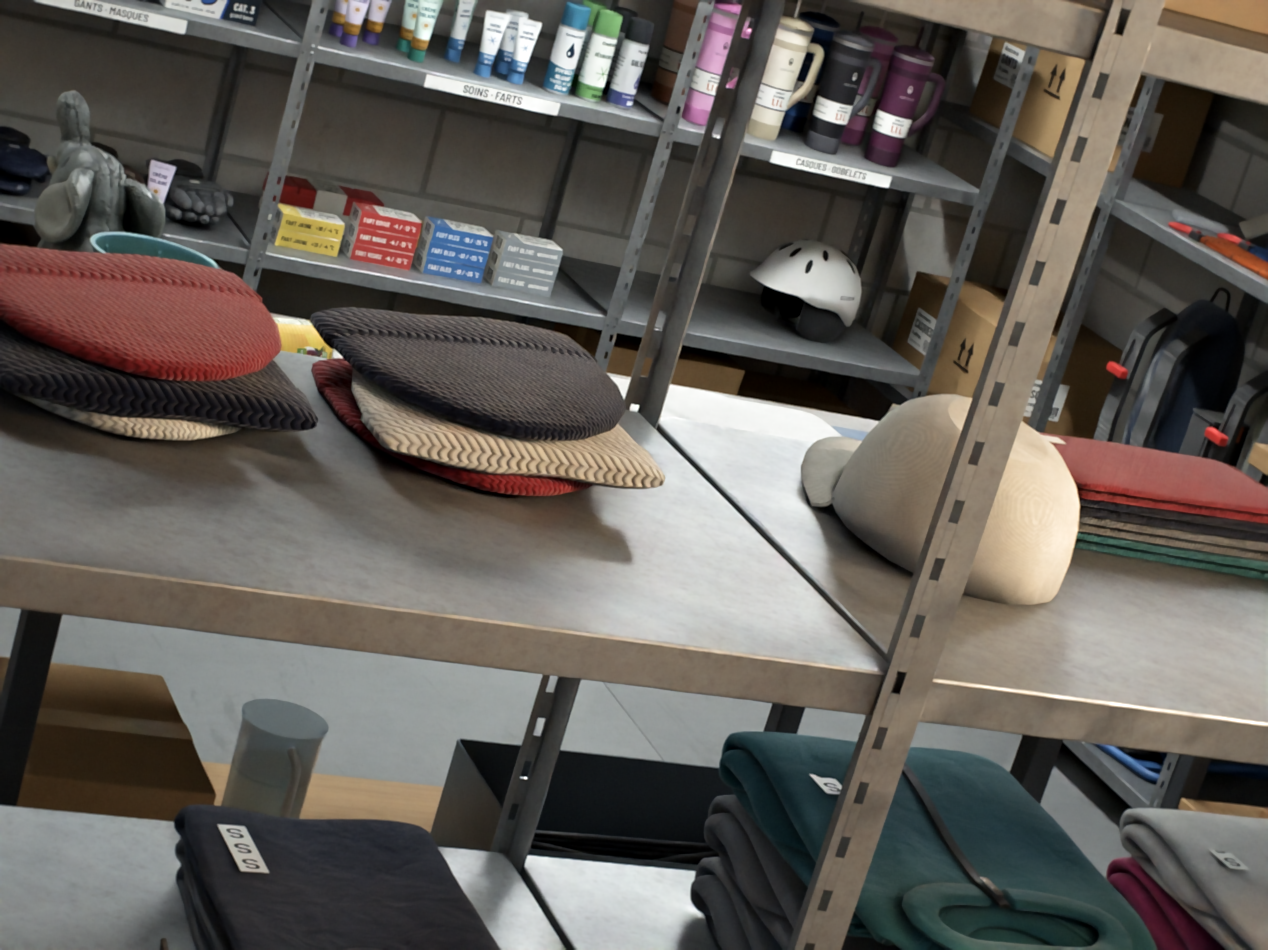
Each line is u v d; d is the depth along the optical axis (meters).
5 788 3.193
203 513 1.681
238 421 1.785
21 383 1.720
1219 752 1.886
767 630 1.775
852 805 1.787
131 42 5.889
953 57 6.512
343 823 2.113
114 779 3.468
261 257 5.630
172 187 5.690
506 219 6.340
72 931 1.972
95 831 2.128
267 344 1.834
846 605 1.871
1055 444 2.229
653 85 6.138
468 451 1.848
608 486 1.903
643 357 2.179
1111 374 6.413
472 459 1.852
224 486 1.738
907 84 6.087
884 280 6.710
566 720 2.241
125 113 5.939
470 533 1.789
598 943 2.192
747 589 1.843
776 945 2.177
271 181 5.578
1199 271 6.270
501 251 5.910
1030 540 1.965
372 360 1.907
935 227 6.744
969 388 6.318
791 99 6.042
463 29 5.801
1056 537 1.982
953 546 1.739
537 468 1.872
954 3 1.603
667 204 6.468
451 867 2.246
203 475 1.747
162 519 1.650
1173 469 2.261
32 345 1.779
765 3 2.098
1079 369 6.377
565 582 1.751
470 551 1.755
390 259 5.820
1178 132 6.232
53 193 3.550
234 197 6.022
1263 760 1.902
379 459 1.882
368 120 6.137
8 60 5.810
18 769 3.190
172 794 3.490
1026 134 6.254
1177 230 5.654
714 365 6.171
